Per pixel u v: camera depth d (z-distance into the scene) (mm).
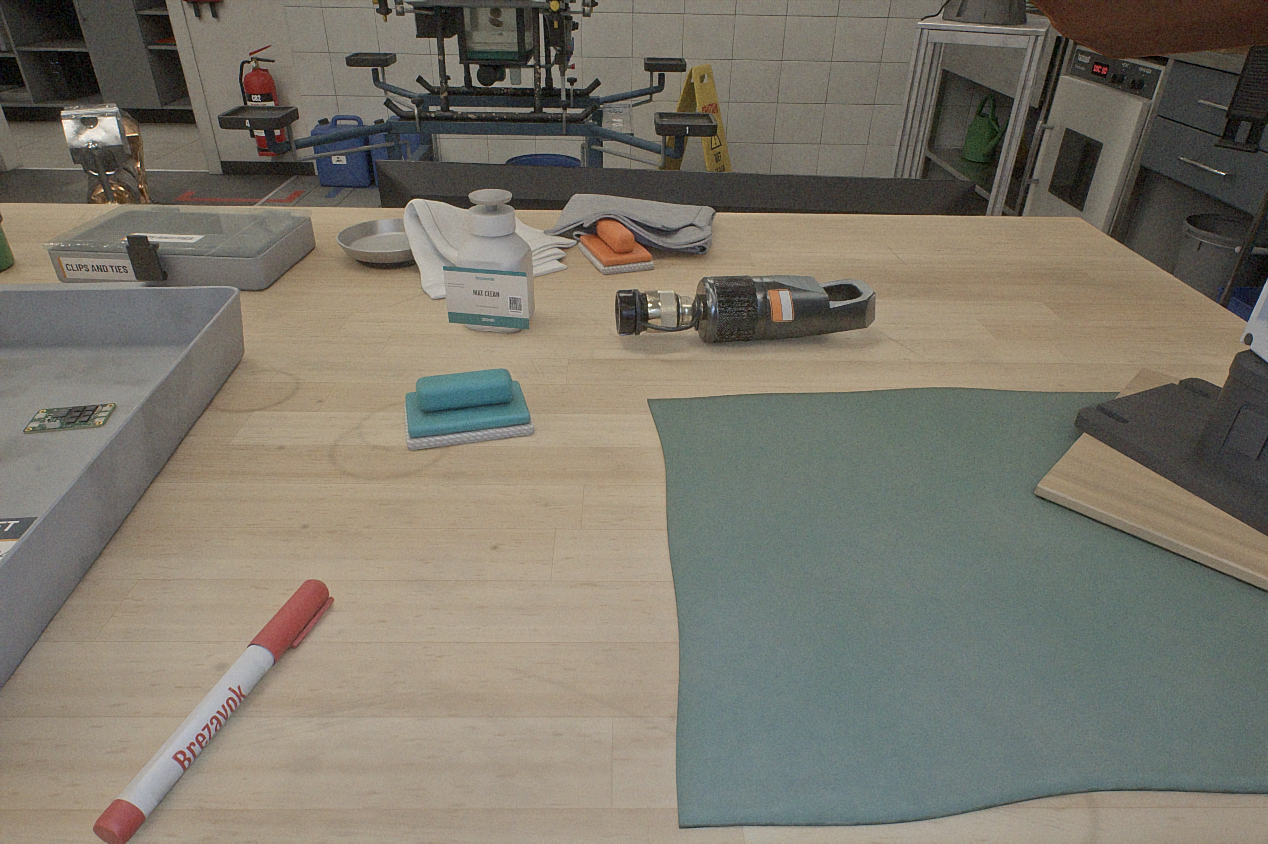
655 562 438
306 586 395
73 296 610
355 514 469
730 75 4117
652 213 915
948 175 4394
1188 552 442
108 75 5190
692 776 323
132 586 415
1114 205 2641
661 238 844
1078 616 406
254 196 3991
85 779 321
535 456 524
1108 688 367
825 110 4210
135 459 462
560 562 436
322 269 802
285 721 346
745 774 325
